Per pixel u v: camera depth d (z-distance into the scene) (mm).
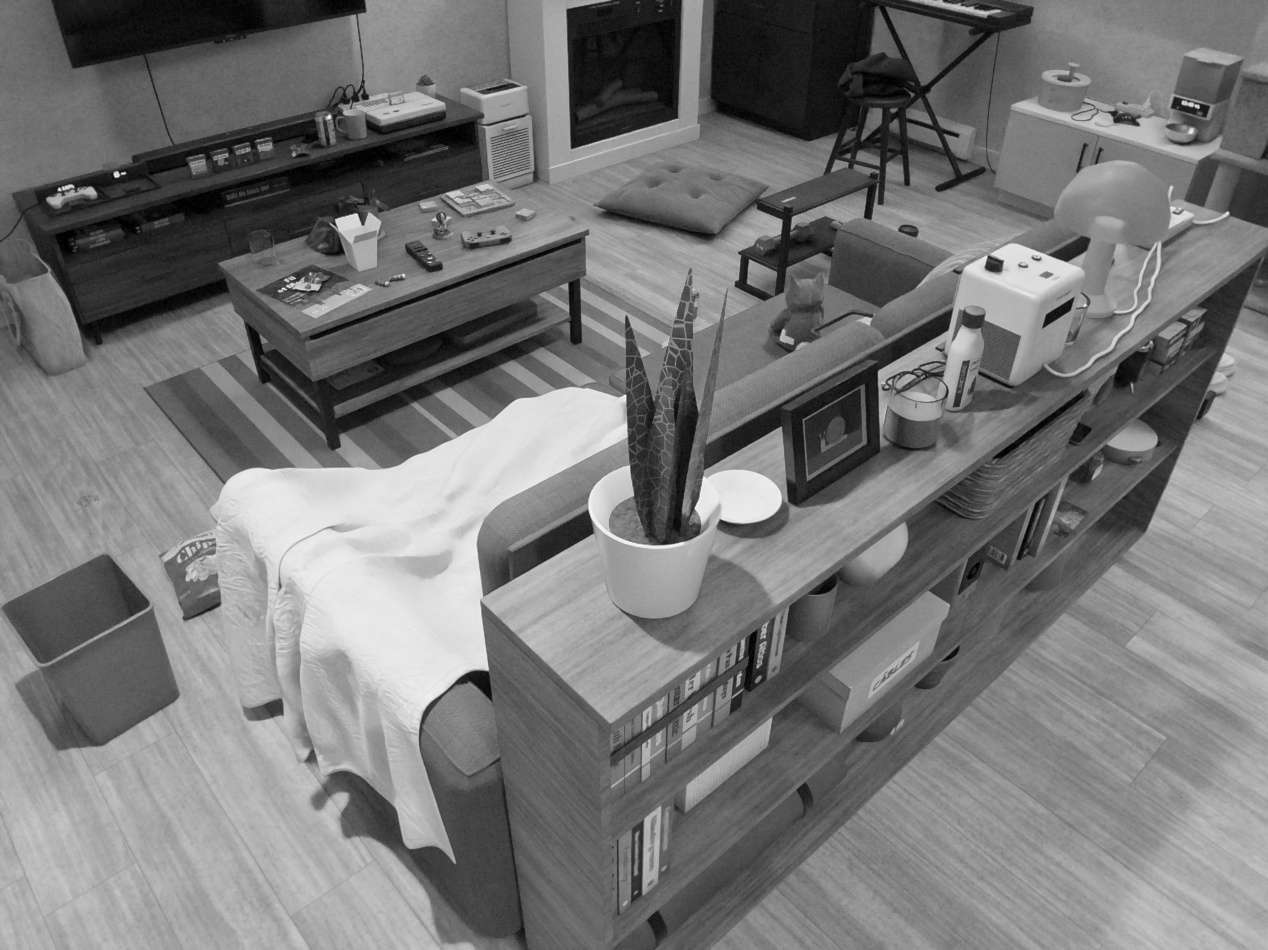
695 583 1098
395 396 3128
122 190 3279
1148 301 1736
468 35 4234
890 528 1261
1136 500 2518
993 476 1611
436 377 3220
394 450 2899
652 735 1222
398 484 2078
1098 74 4233
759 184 4380
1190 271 1851
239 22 3441
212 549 2456
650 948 1597
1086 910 1786
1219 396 3191
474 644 1632
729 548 1213
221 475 2796
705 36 5178
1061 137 4071
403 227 3142
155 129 3543
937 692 2105
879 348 1640
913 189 4581
